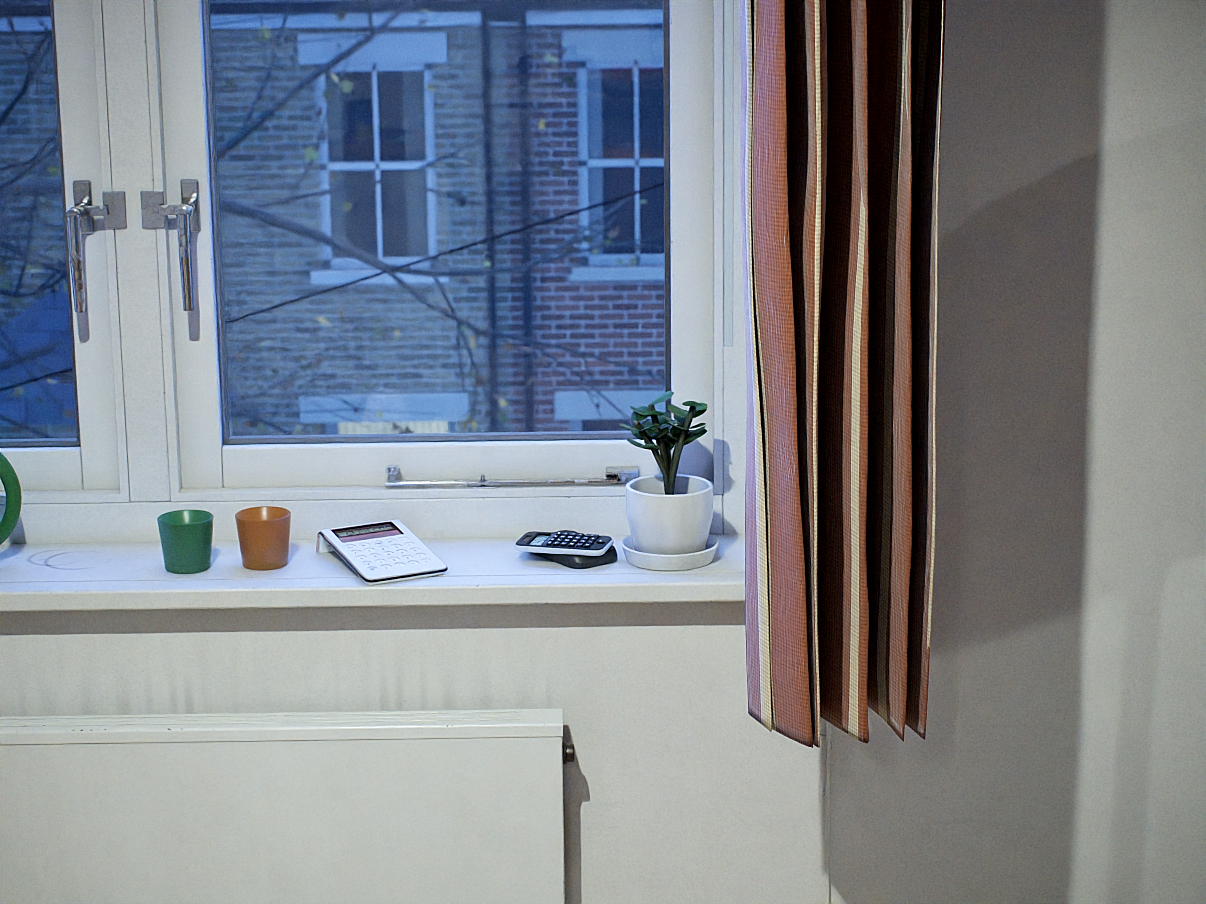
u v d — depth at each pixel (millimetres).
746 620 2840
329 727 3014
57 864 3051
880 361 2765
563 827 3049
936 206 2635
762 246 2663
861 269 2658
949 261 2966
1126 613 3071
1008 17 2900
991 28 2903
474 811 3041
